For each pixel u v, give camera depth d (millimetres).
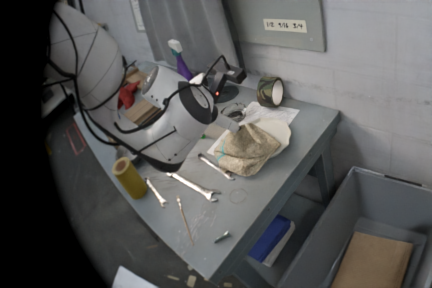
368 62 834
